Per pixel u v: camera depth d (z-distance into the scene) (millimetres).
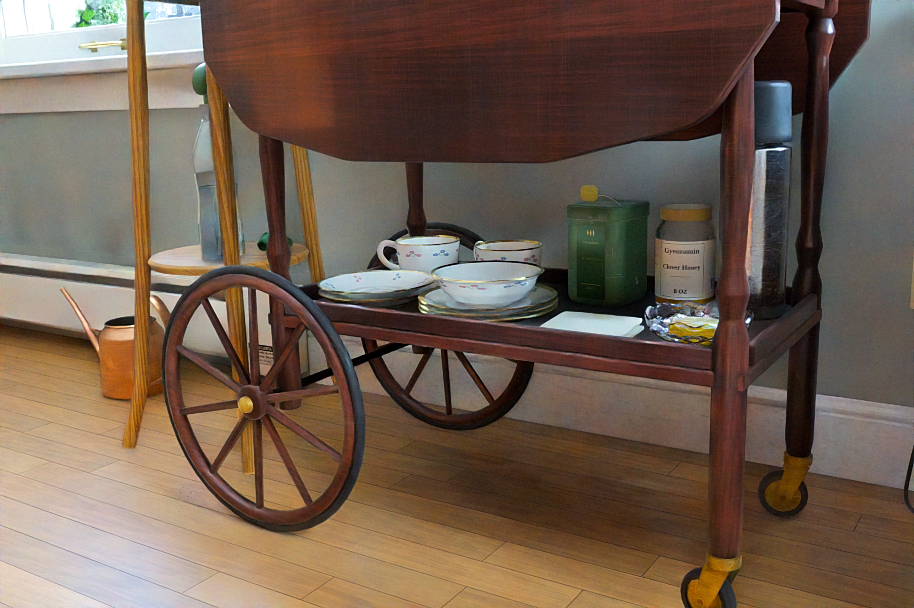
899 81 1164
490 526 1175
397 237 1496
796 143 1245
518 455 1405
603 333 979
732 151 819
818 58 1045
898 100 1169
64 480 1365
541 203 1471
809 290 1095
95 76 1972
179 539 1167
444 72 914
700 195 1330
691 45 778
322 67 995
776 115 1008
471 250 1560
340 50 978
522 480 1313
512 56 871
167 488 1324
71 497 1304
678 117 796
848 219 1228
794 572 1040
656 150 1352
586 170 1418
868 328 1242
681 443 1407
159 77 1866
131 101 1357
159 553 1132
